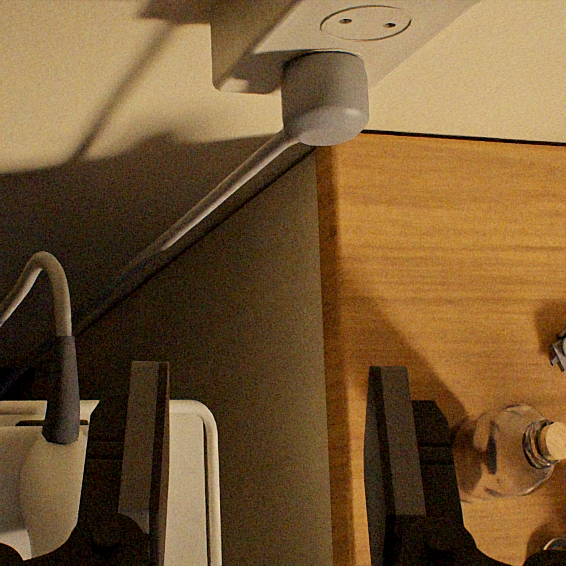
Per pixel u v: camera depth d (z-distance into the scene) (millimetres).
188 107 766
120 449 253
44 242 1035
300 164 861
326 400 809
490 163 842
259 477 919
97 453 252
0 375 1560
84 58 688
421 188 823
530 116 815
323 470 822
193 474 794
